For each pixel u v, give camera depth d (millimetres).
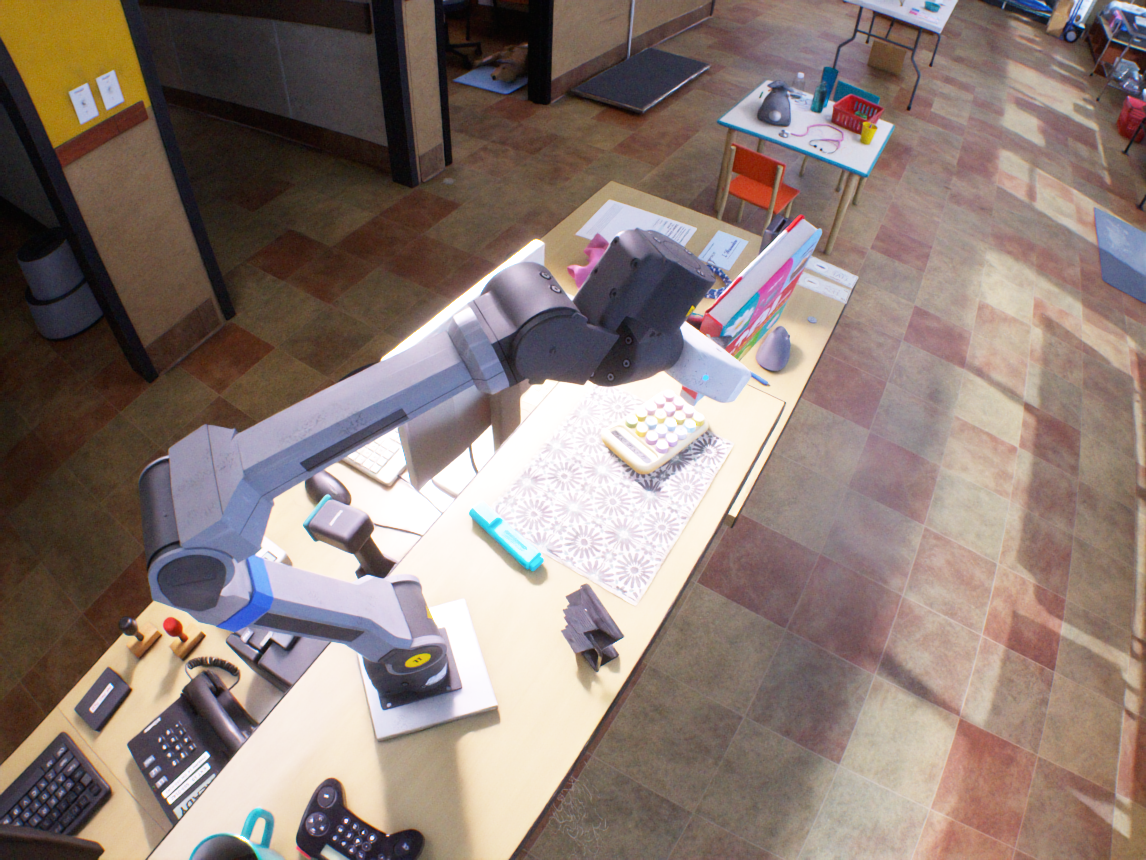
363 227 3117
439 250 3011
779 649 1888
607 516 900
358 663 755
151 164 2022
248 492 390
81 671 1690
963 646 1889
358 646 582
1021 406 2569
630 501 917
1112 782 1577
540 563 845
